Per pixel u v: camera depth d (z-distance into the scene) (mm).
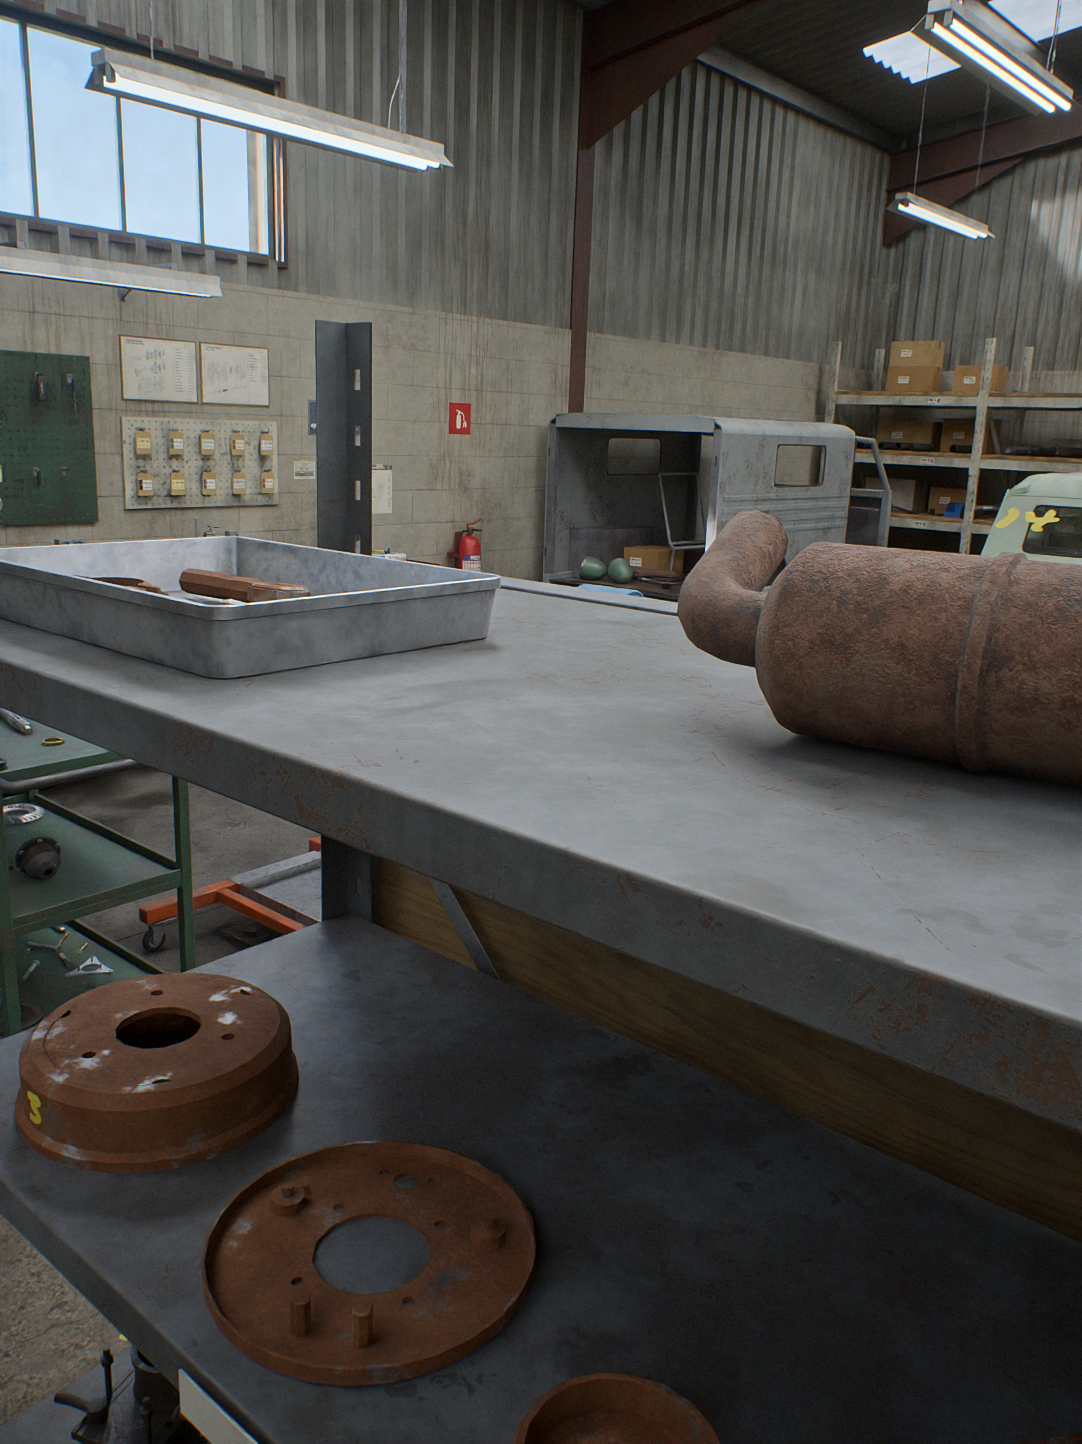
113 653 655
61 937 3400
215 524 6348
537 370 8072
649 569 8242
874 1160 813
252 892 3894
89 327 5610
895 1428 593
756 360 10181
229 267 6152
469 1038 954
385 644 676
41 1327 2212
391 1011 993
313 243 6521
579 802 425
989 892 354
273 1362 610
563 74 7721
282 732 504
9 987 2668
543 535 8451
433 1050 934
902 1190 781
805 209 10324
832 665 474
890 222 11449
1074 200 10444
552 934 1044
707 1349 639
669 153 8771
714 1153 814
